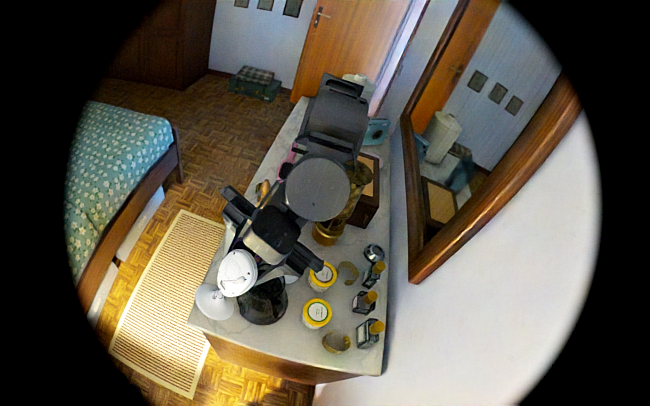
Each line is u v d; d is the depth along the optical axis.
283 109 2.793
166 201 1.653
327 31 2.283
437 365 0.425
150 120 1.295
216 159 2.044
